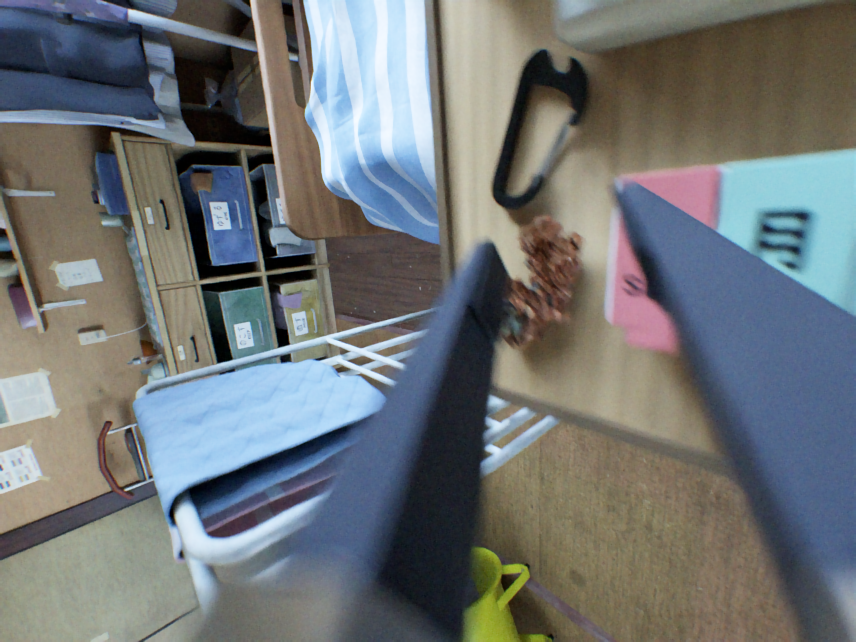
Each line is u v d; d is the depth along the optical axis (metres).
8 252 1.551
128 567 1.987
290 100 0.802
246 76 1.475
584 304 0.196
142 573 2.034
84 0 0.857
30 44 0.972
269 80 0.770
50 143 1.592
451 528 0.053
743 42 0.131
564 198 0.192
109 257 1.770
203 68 1.883
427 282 1.438
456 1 0.214
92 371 1.781
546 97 0.187
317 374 0.679
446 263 0.258
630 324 0.152
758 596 0.828
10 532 1.649
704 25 0.131
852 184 0.101
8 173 1.523
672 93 0.149
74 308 1.710
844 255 0.105
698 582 0.919
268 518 0.522
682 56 0.144
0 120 1.049
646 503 0.976
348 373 0.996
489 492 1.428
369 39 0.604
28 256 1.592
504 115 0.207
